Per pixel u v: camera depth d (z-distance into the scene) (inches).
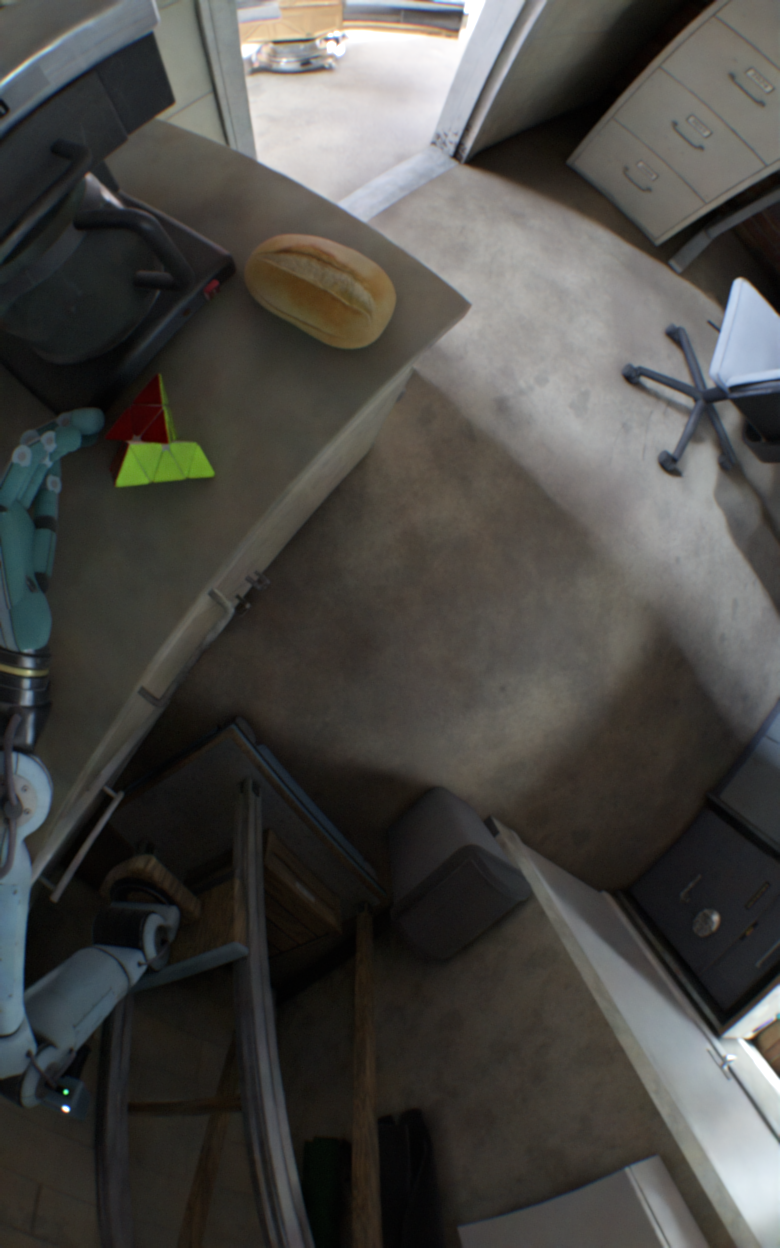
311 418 13.52
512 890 38.69
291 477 13.86
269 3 16.21
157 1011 43.98
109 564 13.60
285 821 48.00
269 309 11.66
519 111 31.55
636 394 49.31
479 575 51.83
